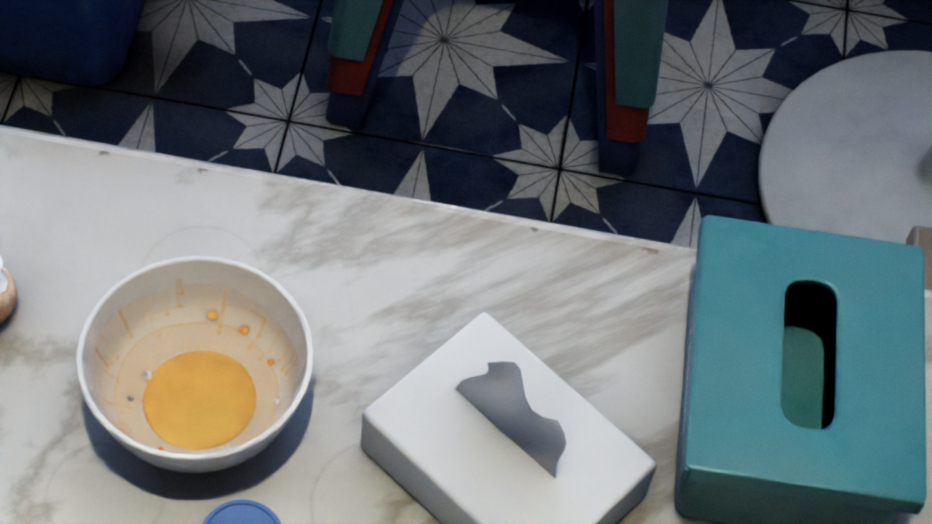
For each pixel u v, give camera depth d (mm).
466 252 1057
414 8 2115
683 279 1057
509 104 2050
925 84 2070
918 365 955
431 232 1063
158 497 962
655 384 1019
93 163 1072
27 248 1038
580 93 2065
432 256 1054
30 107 2002
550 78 2074
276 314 977
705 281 973
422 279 1045
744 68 2101
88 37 1939
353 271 1045
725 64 2102
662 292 1052
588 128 2039
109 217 1053
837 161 1999
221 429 975
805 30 2138
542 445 928
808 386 1020
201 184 1069
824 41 2131
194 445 968
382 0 1842
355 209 1067
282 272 1041
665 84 2080
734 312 964
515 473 939
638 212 1983
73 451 973
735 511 959
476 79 2065
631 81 1879
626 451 950
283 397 973
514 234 1066
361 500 969
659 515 976
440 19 2108
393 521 964
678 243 1965
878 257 989
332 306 1031
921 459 925
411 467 945
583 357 1025
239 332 995
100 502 958
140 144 1986
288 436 986
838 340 961
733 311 965
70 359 1002
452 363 971
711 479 922
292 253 1048
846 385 945
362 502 968
